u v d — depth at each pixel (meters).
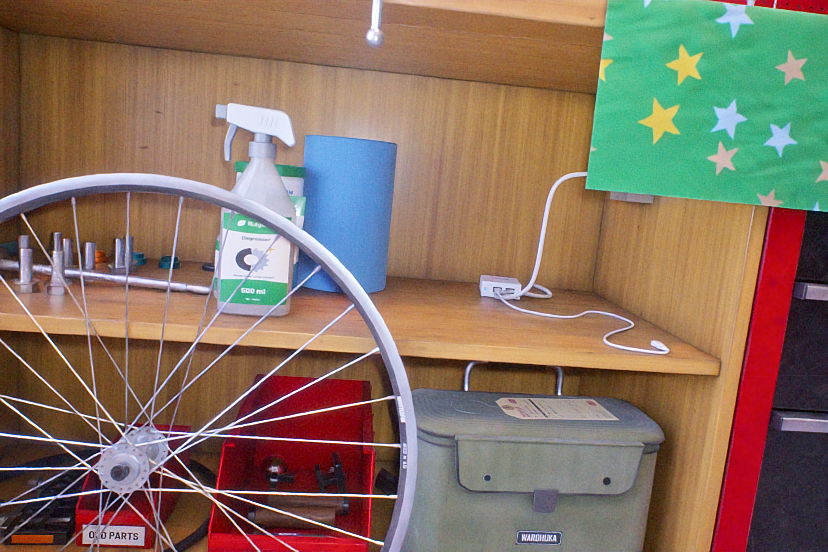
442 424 0.833
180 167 1.164
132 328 0.745
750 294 0.789
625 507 0.872
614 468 0.848
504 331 0.865
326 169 0.999
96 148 1.147
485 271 1.241
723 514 0.836
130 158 1.154
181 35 0.991
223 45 1.047
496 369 1.274
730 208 0.820
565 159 1.221
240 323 0.780
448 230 1.223
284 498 1.043
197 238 1.186
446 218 1.219
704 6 0.707
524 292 1.066
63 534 0.923
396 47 0.928
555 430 0.848
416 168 1.200
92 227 1.167
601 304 1.134
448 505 0.841
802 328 0.813
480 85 1.186
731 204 0.818
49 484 1.047
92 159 1.149
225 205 0.725
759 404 0.816
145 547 0.934
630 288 1.093
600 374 1.192
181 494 1.091
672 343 0.885
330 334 0.768
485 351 0.785
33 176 1.145
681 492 0.884
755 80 0.722
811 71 0.727
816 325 0.814
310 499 1.046
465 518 0.846
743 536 0.843
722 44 0.713
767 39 0.717
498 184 1.217
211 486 1.126
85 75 1.127
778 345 0.805
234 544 0.810
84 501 0.941
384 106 1.178
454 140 1.198
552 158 1.218
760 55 0.719
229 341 0.756
